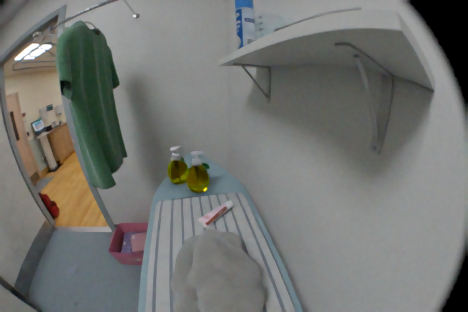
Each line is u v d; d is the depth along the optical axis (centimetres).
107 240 145.0
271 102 50.0
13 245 73.8
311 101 31.0
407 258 9.0
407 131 9.9
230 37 73.8
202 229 49.6
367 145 18.5
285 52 20.7
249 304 23.4
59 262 112.4
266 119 56.0
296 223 43.4
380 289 12.5
